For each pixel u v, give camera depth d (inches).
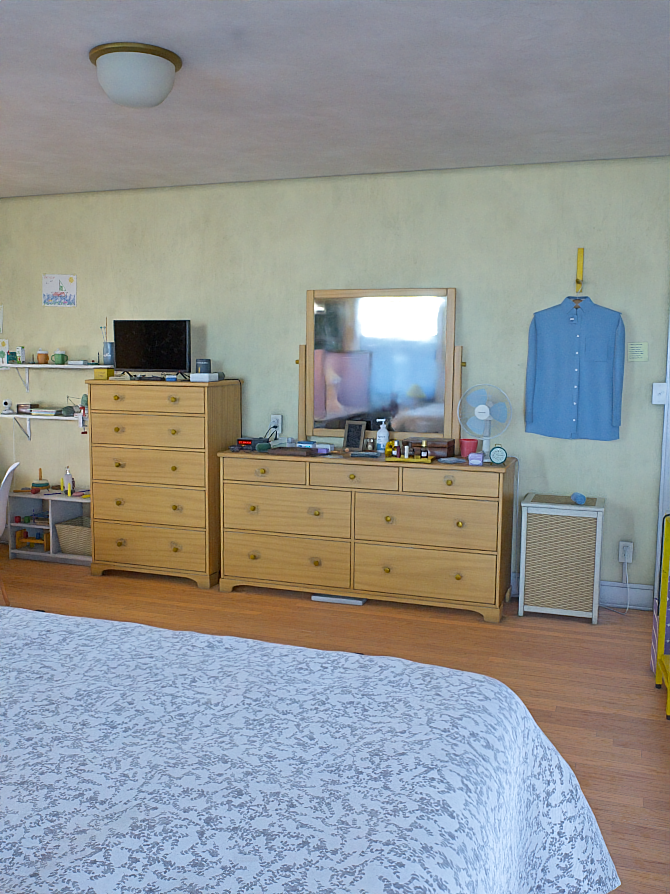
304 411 198.50
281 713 54.30
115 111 142.08
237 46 111.13
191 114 143.63
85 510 224.29
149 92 113.88
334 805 43.48
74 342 221.91
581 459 181.93
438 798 44.24
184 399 190.68
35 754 48.55
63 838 40.19
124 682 59.19
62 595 186.76
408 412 190.71
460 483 170.74
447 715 53.77
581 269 177.59
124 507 199.16
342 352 194.42
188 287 209.01
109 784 45.22
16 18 101.94
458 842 41.80
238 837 40.47
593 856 60.93
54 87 129.09
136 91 113.17
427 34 106.25
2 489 163.34
